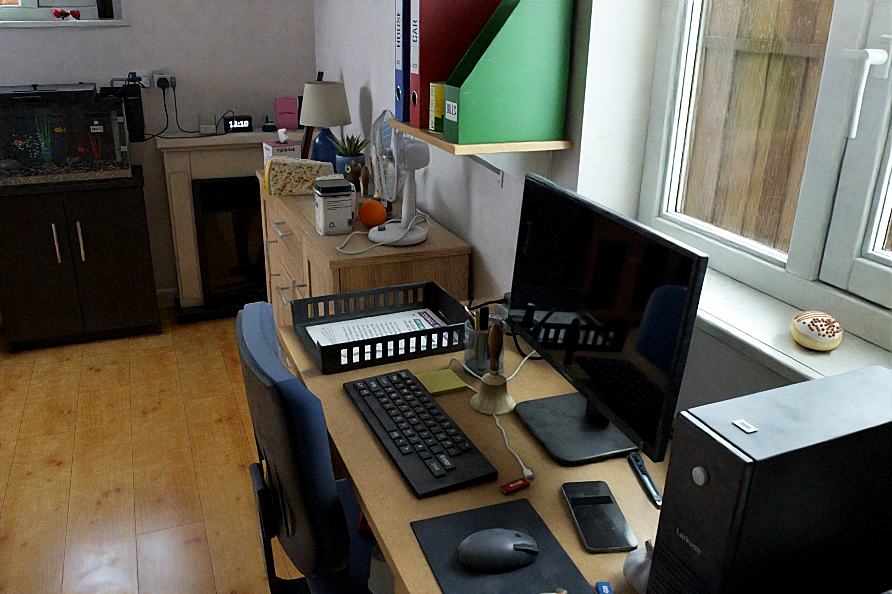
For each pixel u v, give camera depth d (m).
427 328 1.617
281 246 2.593
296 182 2.502
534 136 1.500
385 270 1.958
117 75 3.191
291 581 1.427
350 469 1.138
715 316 1.194
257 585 1.898
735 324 1.164
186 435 2.555
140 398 2.785
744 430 0.698
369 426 1.256
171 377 2.949
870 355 1.066
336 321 1.659
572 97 1.504
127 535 2.060
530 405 1.309
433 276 2.020
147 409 2.711
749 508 0.673
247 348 1.180
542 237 1.277
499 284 1.935
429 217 2.283
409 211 2.034
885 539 0.799
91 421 2.621
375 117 2.743
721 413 0.729
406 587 0.908
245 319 1.272
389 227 2.066
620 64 1.466
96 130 2.899
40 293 3.048
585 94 1.460
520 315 1.372
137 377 2.941
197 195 3.335
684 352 0.944
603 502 1.059
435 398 1.352
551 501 1.074
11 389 2.818
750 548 0.697
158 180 3.415
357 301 1.676
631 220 1.040
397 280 1.982
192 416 2.674
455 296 2.070
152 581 1.897
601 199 1.563
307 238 2.100
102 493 2.235
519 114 1.469
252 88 3.434
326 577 1.330
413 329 1.611
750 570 0.711
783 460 0.667
